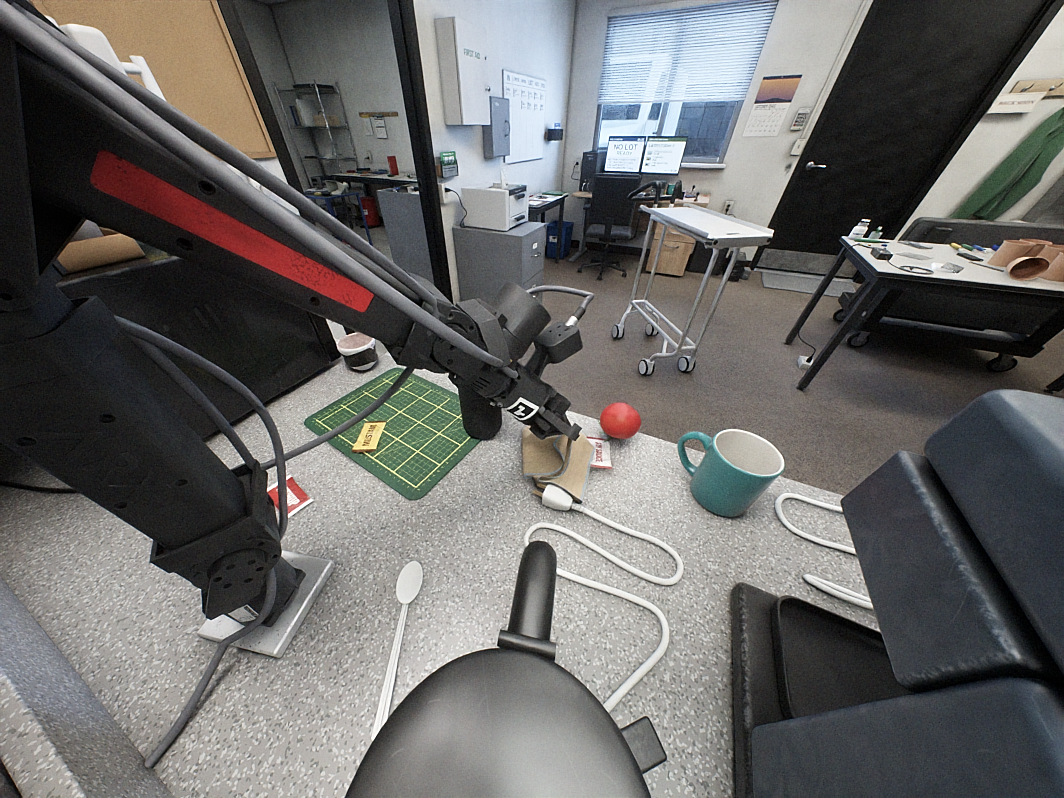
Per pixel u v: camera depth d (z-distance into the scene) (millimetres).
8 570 391
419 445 537
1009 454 149
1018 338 2209
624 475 494
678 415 1924
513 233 2399
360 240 185
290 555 387
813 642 307
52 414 168
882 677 288
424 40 1873
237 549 269
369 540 417
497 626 345
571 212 4375
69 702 274
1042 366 2308
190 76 1115
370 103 4717
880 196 3168
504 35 2458
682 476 493
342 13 4213
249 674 316
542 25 2855
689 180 3651
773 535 422
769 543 414
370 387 658
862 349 2491
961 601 147
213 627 332
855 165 3124
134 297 422
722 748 278
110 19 951
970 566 151
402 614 348
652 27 3104
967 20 2490
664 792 260
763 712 273
